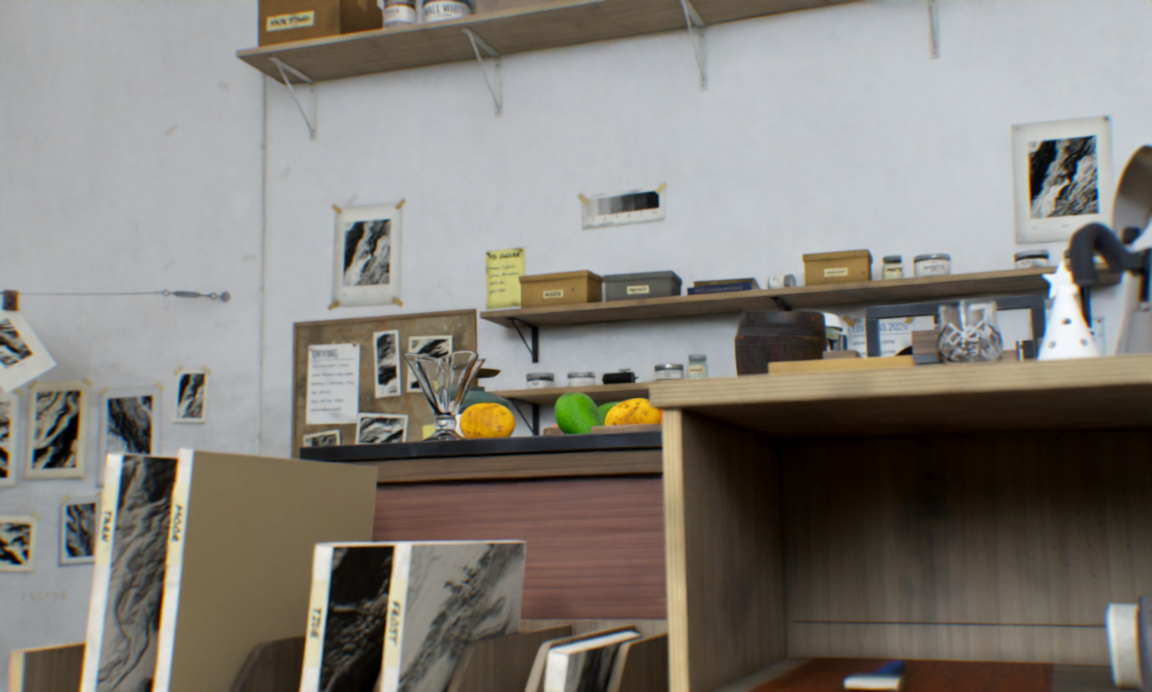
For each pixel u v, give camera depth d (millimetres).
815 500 1628
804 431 1530
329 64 4973
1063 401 1226
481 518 1885
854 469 1618
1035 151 4235
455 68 4961
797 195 4469
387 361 4879
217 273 5190
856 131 4432
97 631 1410
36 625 5248
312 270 5052
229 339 5134
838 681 1321
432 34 4694
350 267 4997
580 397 2047
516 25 4624
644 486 1812
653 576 1792
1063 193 4190
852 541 1608
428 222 4916
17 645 5264
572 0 4471
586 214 4710
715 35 4639
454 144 4922
